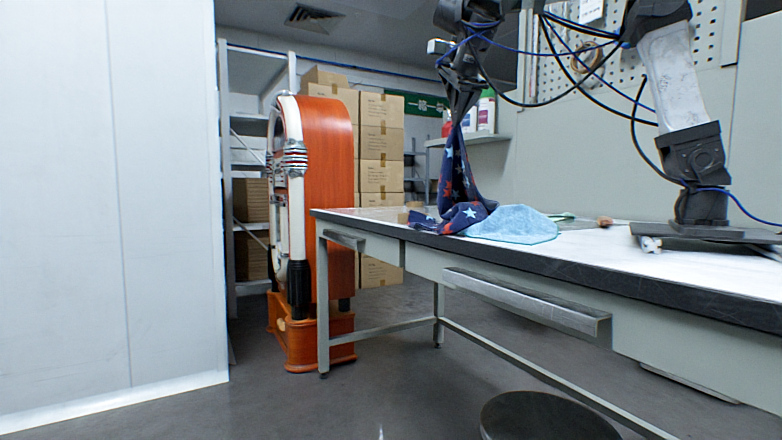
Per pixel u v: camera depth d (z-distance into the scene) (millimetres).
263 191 2430
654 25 572
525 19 1349
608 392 1489
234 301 2296
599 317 433
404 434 1231
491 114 1450
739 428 1270
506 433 756
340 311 1758
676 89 579
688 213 593
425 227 782
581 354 1827
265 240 2443
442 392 1484
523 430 765
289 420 1302
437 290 1854
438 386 1528
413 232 816
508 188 1466
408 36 5386
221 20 4892
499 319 2304
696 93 571
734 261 475
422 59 6357
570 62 1160
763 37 803
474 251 642
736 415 1342
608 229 830
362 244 1094
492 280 600
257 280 2428
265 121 2433
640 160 1033
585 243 621
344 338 1620
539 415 816
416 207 1659
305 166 1589
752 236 524
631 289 413
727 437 1224
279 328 1992
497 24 654
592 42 1099
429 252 785
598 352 1850
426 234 771
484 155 1577
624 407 1388
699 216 581
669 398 1449
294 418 1313
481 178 1600
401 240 903
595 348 1895
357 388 1510
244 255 2391
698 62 911
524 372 1647
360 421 1298
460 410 1365
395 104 2972
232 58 2364
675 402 1422
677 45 572
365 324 2211
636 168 1043
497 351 1507
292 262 1614
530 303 512
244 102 5257
